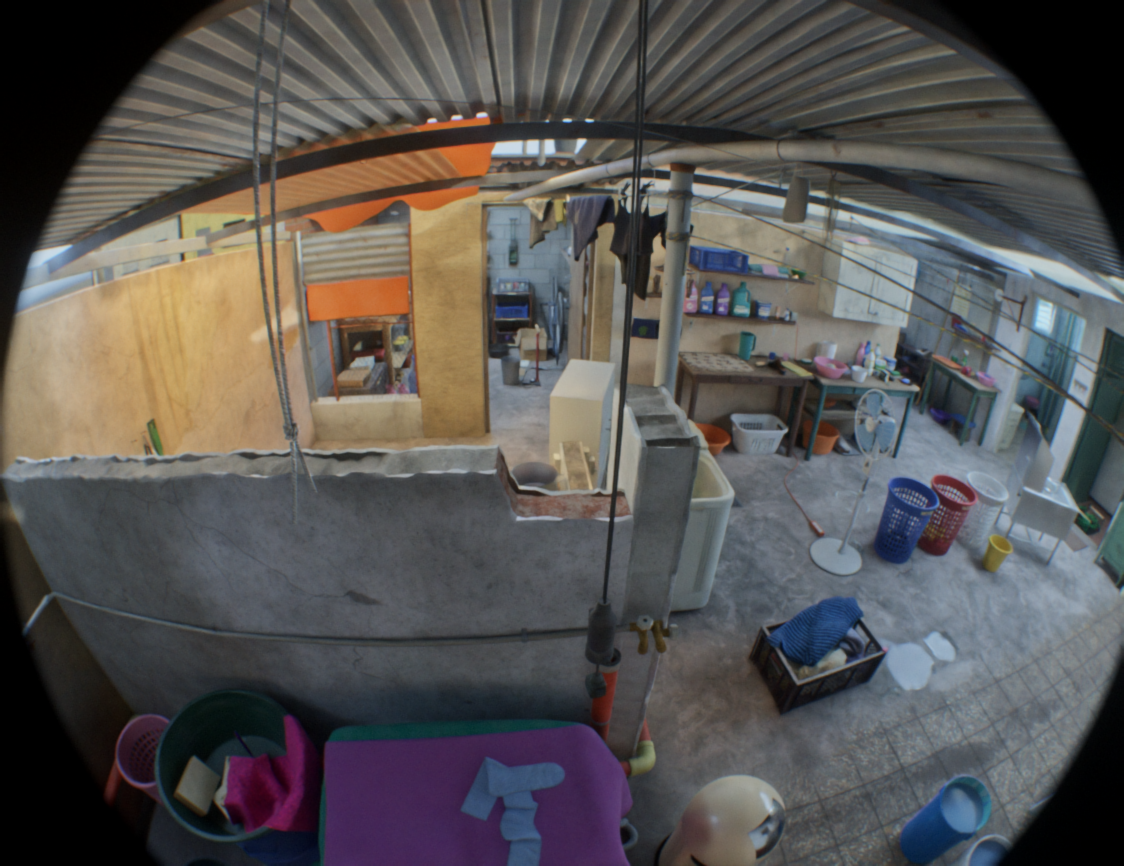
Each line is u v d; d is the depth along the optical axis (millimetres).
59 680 1031
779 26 596
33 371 1039
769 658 2304
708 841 1179
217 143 907
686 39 746
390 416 4361
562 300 5305
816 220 3864
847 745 1961
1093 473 3618
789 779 1846
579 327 4422
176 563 1092
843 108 1052
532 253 6490
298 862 1112
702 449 2853
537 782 1138
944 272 5302
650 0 554
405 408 4342
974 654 2324
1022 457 3078
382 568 1150
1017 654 2242
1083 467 3545
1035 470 2826
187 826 809
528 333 6551
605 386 3606
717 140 1474
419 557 1144
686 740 2078
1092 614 2361
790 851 1526
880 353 4408
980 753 1721
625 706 1563
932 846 1238
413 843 953
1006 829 1273
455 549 1142
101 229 1116
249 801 1009
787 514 3666
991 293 4491
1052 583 2759
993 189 1309
